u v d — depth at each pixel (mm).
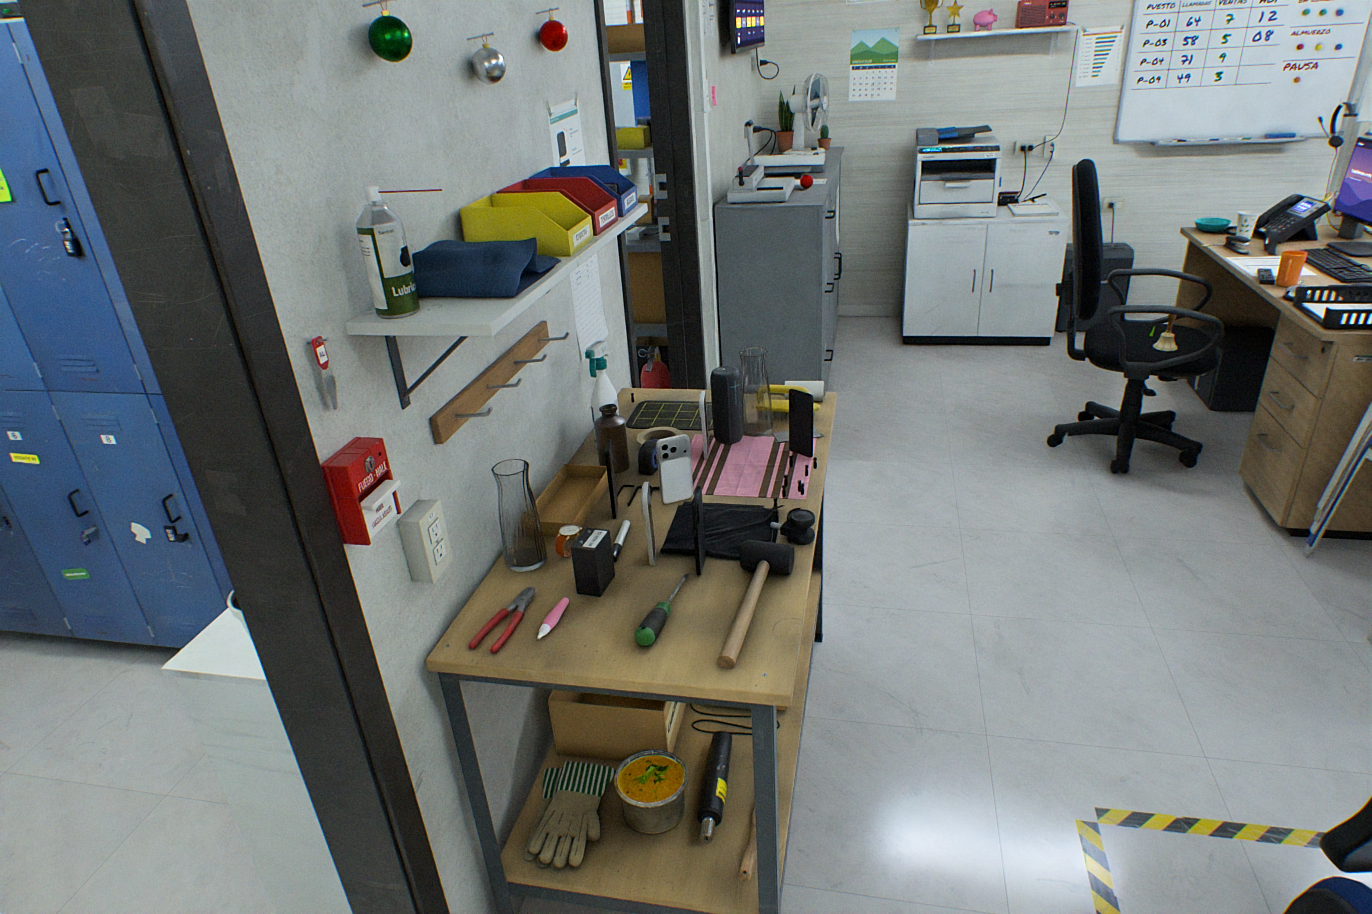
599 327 2264
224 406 1036
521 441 1806
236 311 978
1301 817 1966
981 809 2040
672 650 1390
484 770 1694
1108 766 2130
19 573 2612
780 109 4843
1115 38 4490
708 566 1599
